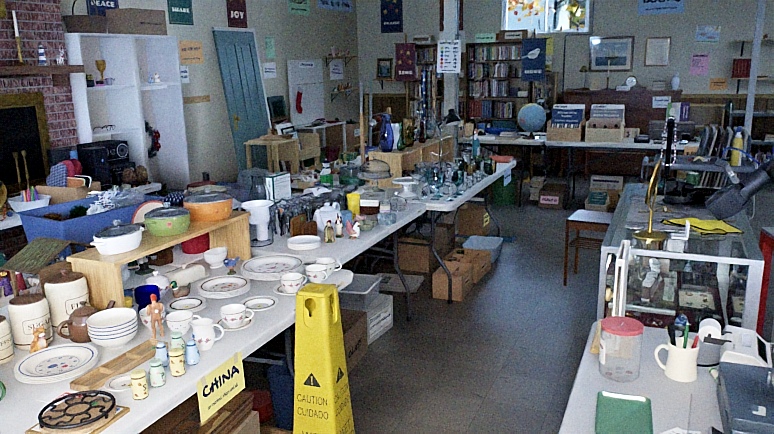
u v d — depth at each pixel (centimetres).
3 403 175.6
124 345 209.4
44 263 233.2
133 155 582.6
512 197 724.9
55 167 430.6
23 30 471.5
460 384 331.8
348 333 342.1
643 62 872.7
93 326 201.5
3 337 197.6
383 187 456.6
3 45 457.9
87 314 212.6
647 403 167.1
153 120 635.1
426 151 522.1
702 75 848.6
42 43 485.7
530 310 425.6
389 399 318.7
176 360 187.0
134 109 570.0
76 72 497.4
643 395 172.4
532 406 309.5
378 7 1001.8
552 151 914.0
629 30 870.6
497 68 923.6
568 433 155.9
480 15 943.5
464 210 595.0
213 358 199.4
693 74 852.1
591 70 898.8
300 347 206.2
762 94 826.3
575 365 349.2
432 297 452.5
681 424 158.6
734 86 837.0
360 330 359.2
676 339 184.1
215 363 196.1
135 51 558.5
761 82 824.2
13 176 501.6
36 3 479.4
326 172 471.9
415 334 392.7
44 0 484.6
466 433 288.6
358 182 460.5
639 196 301.7
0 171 491.5
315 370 205.9
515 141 694.0
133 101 568.4
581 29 903.4
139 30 567.5
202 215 274.2
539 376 338.2
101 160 449.7
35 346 201.5
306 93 882.5
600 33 885.6
